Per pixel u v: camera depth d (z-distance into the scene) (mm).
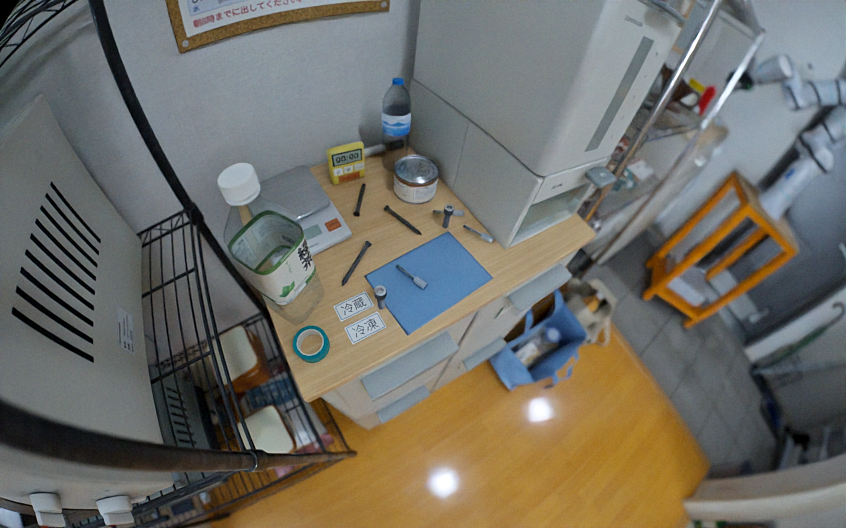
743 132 1064
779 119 835
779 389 1238
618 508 958
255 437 545
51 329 122
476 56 334
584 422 1162
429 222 492
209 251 548
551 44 244
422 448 1051
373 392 394
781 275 1161
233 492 843
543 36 245
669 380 1305
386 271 431
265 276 267
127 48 198
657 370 1330
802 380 1061
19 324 87
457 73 380
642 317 1498
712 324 1550
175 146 352
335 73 429
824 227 847
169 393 446
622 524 918
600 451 1095
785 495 468
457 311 412
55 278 140
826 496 292
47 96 144
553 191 404
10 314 79
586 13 195
